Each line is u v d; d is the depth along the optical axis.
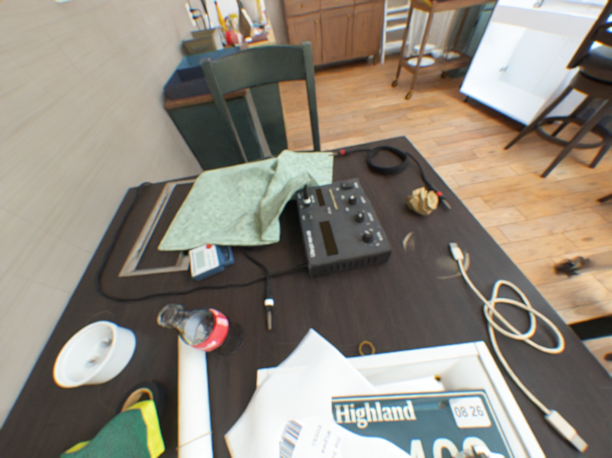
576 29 1.348
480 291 0.371
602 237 1.200
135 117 0.784
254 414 0.290
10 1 0.465
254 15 2.016
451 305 0.362
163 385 0.333
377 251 0.381
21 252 0.402
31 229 0.424
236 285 0.419
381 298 0.381
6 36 0.445
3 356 0.355
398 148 0.640
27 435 0.314
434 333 0.340
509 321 0.339
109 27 0.743
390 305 0.372
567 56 1.712
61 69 0.547
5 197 0.395
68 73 0.563
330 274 0.418
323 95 2.710
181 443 0.264
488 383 0.288
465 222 0.459
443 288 0.380
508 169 1.594
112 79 0.710
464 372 0.297
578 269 1.037
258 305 0.396
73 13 0.613
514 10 1.608
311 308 0.383
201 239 0.491
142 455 0.260
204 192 0.595
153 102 0.913
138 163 0.753
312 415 0.280
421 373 0.301
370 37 2.843
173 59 1.177
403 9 2.991
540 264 1.145
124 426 0.271
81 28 0.630
